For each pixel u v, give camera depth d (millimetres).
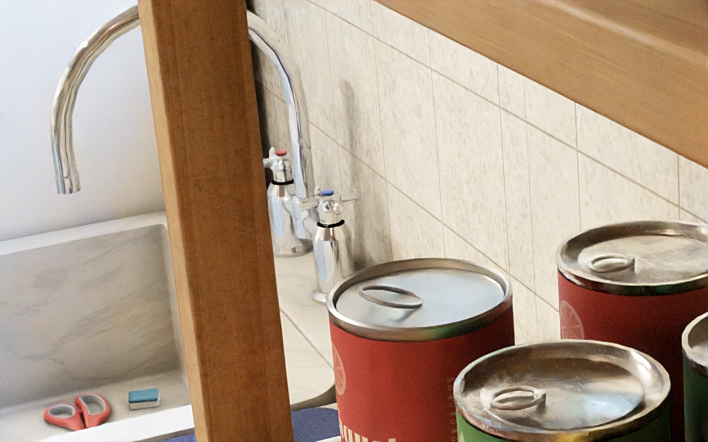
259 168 721
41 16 1963
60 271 2006
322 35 1812
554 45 327
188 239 719
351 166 1805
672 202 1133
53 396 2050
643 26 297
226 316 736
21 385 2032
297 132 1769
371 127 1714
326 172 1900
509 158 1386
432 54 1508
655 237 732
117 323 2050
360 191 1792
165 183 729
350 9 1704
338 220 1728
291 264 1862
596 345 624
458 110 1474
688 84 280
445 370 656
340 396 687
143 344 2070
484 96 1411
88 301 2029
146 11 696
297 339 1666
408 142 1616
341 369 678
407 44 1565
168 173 719
